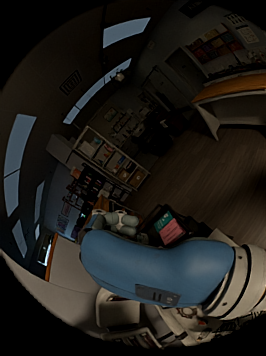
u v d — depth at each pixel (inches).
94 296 8.30
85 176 93.53
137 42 44.21
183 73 87.04
